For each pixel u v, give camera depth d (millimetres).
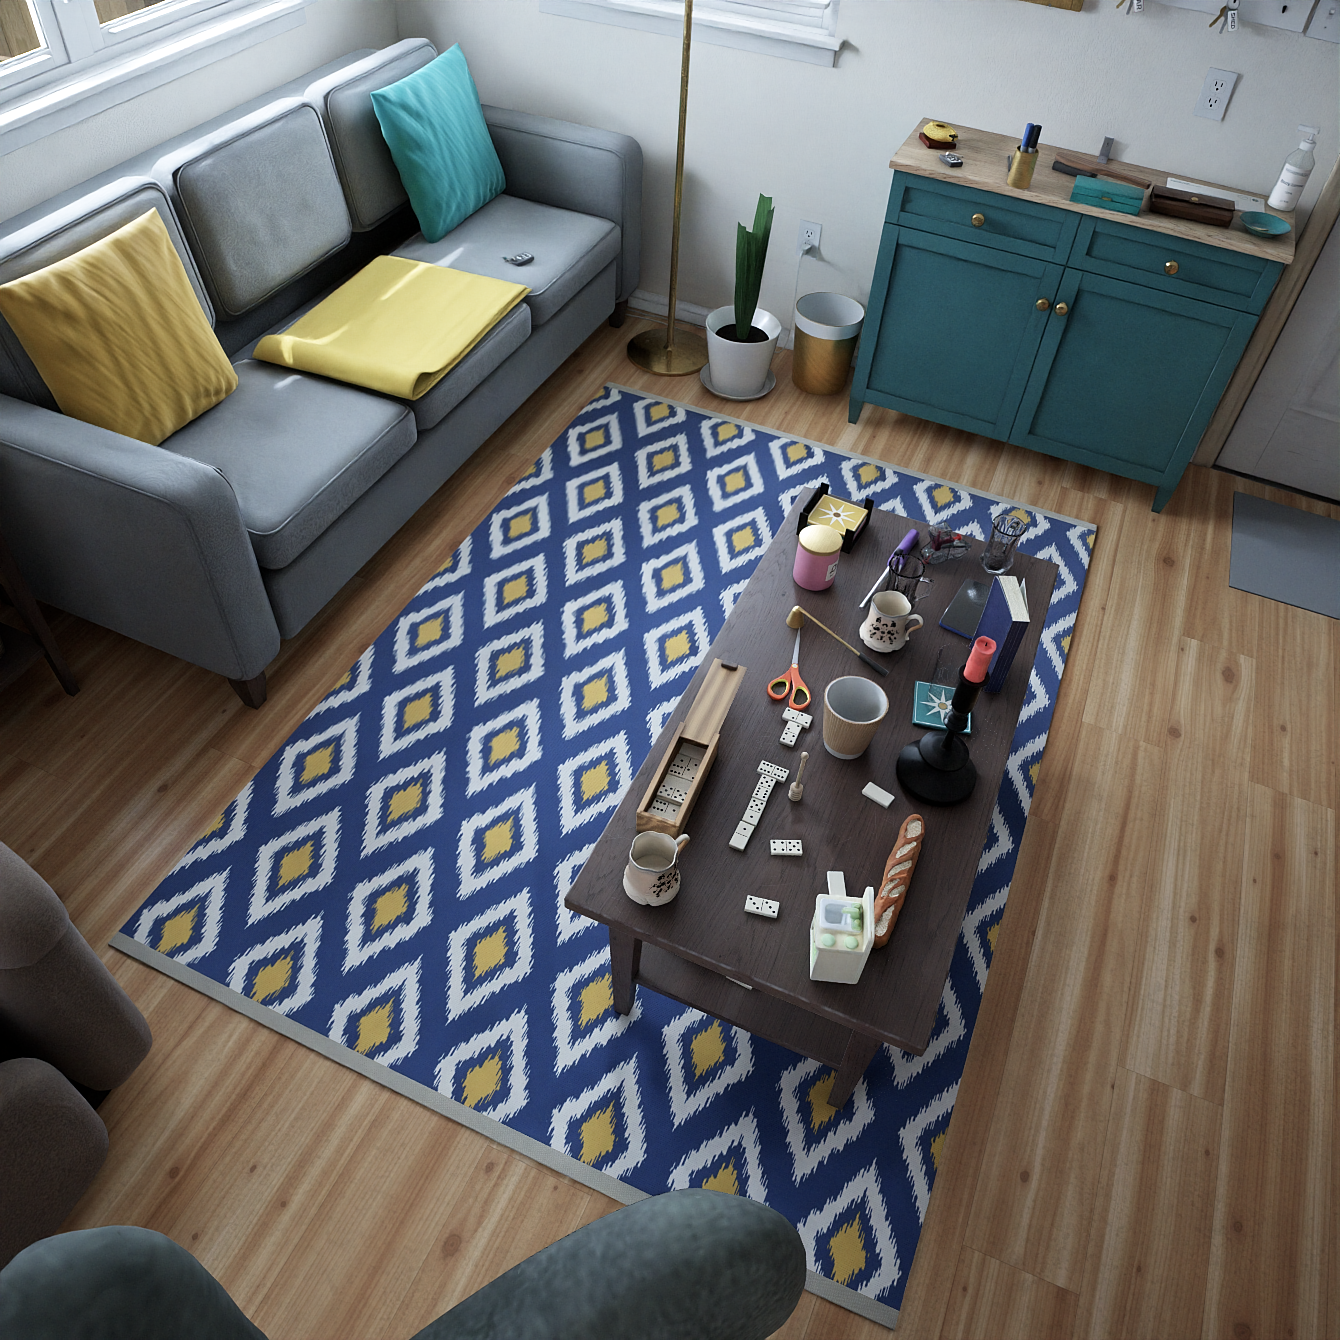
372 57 2797
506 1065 1803
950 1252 1638
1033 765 2314
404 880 2038
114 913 1958
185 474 1881
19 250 1998
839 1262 1617
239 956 1910
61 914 1351
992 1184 1712
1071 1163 1740
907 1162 1726
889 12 2666
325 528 2231
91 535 1995
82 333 2003
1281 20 2328
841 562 2065
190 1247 1582
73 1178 1492
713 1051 1840
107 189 2176
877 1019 1428
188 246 2359
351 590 2582
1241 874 2151
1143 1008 1938
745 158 3085
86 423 1994
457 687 2380
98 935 1926
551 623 2533
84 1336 692
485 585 2611
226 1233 1599
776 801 1668
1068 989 1958
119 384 2087
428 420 2480
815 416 3199
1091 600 2700
